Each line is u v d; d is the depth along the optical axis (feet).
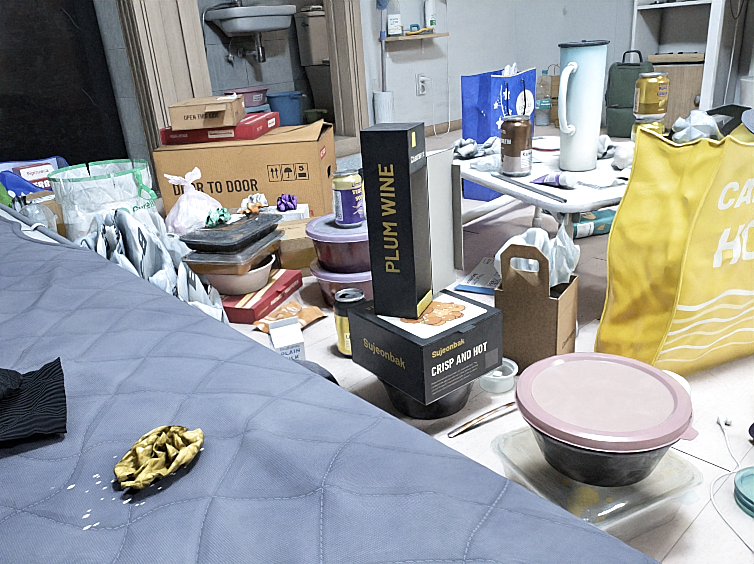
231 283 4.568
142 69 8.192
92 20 8.734
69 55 8.637
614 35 11.521
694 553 2.294
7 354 2.262
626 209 3.432
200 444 1.576
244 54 14.094
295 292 4.976
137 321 2.451
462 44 12.016
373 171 2.879
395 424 1.719
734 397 3.190
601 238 5.642
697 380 3.361
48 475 1.582
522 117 4.224
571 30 12.104
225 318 4.229
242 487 1.470
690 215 3.047
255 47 13.613
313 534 1.310
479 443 2.990
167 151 6.180
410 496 1.415
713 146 2.997
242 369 2.034
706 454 2.797
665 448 2.144
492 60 12.721
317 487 1.423
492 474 1.505
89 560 1.307
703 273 3.093
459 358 3.001
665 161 3.293
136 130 8.956
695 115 3.226
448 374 2.981
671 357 3.268
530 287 3.288
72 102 8.795
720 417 2.978
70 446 1.690
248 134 6.358
